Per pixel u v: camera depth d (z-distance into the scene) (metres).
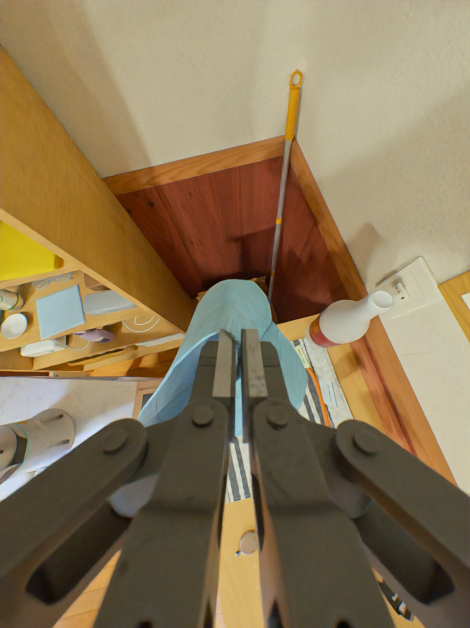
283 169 0.663
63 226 0.385
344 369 0.553
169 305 0.923
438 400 0.365
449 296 0.296
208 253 1.069
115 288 0.525
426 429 0.394
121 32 0.381
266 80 0.495
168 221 0.809
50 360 1.034
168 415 0.251
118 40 0.389
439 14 0.235
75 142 0.515
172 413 0.255
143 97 0.469
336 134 0.446
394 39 0.287
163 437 0.053
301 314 0.951
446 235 0.286
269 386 0.068
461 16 0.219
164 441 0.052
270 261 1.273
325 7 0.389
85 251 0.431
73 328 0.715
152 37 0.395
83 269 0.429
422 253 0.326
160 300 0.820
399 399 0.435
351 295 0.509
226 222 0.892
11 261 0.407
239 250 1.113
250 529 0.469
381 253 0.407
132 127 0.515
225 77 0.472
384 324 0.449
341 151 0.444
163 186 0.670
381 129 0.341
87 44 0.384
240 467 0.499
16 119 0.340
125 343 1.041
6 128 0.317
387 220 0.374
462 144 0.245
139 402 0.675
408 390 0.414
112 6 0.354
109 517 0.051
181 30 0.396
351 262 0.496
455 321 0.303
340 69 0.391
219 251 1.076
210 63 0.446
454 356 0.317
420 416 0.401
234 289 0.179
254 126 0.581
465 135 0.240
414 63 0.271
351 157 0.420
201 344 0.287
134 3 0.357
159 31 0.391
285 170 0.663
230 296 0.146
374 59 0.322
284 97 0.535
